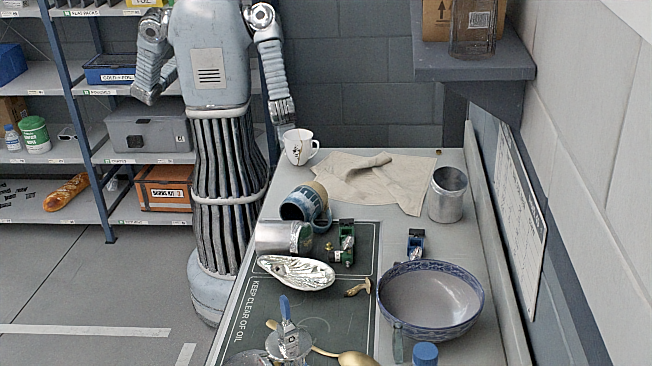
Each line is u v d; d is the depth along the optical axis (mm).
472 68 1019
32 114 3258
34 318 2629
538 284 993
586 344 745
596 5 720
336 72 2966
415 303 1230
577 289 781
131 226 3214
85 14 2502
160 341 2466
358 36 2869
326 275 1302
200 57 2048
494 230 1301
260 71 2546
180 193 2963
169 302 2670
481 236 1433
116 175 3256
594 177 720
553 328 900
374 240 1445
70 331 2546
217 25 2006
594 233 716
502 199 1294
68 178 3441
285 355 707
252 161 2259
